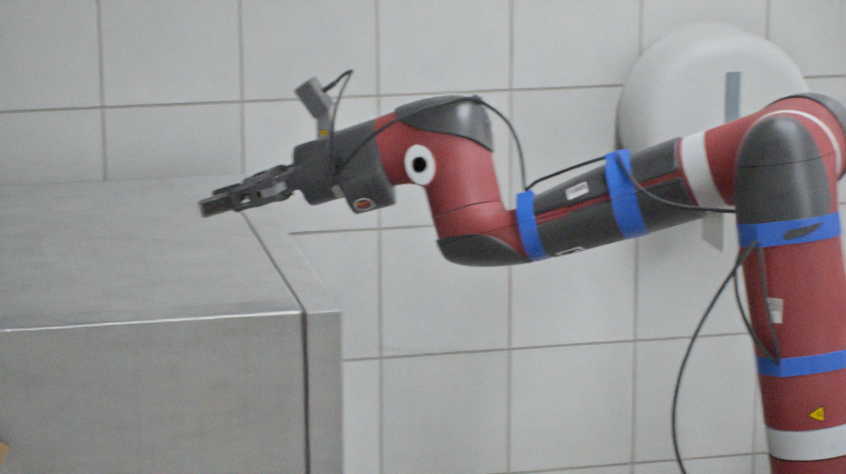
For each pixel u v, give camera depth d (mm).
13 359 2360
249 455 2443
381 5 3148
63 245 2717
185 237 2755
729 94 3157
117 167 3121
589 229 2405
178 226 2814
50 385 2376
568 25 3214
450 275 3266
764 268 2179
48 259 2648
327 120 2527
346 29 3145
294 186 2522
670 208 2369
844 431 2187
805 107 2252
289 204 3188
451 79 3196
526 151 3246
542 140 3247
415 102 2511
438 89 3195
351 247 3223
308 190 2523
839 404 2183
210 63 3115
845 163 2277
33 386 2372
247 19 3112
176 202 2952
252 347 2414
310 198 2531
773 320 2182
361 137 2506
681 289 3351
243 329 2407
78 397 2385
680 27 3252
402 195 3221
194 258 2648
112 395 2393
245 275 2566
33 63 3062
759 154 2173
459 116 2477
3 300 2463
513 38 3201
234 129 3145
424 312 3271
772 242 2166
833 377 2178
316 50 3143
